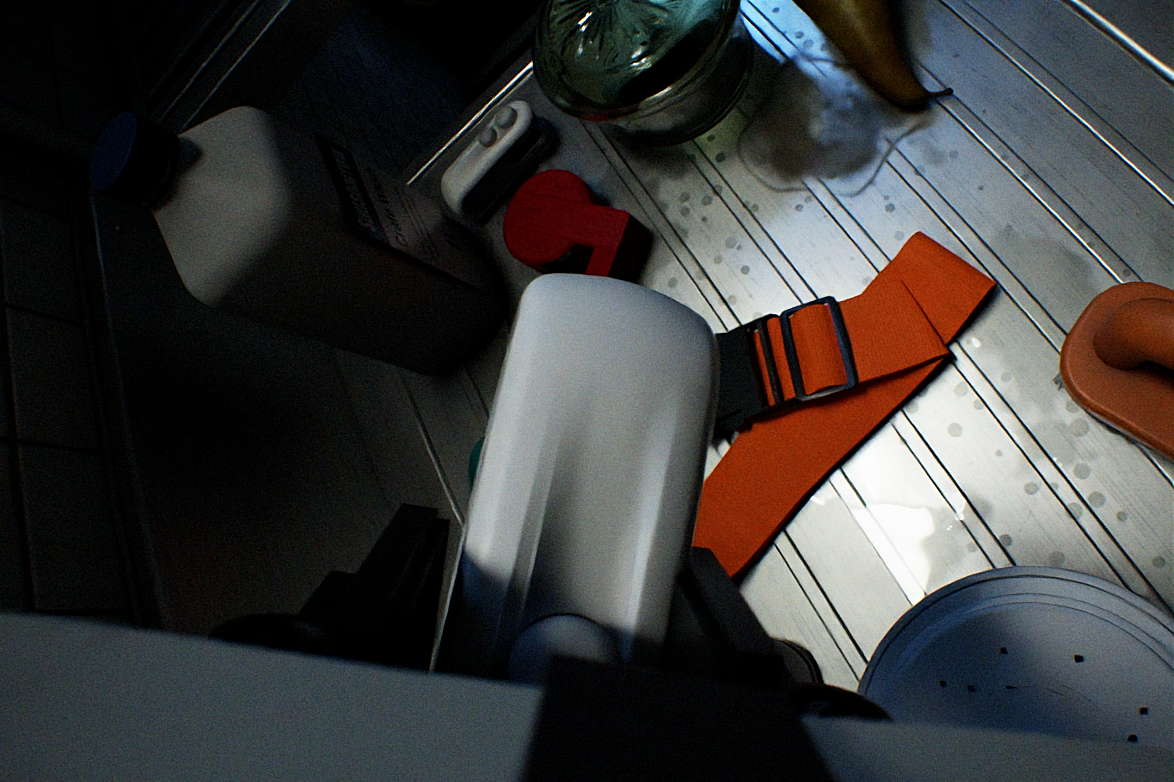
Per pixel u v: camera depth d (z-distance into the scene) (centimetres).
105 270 47.4
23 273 44.5
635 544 10.1
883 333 39.8
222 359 51.7
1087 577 19.1
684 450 10.6
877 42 41.7
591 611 9.7
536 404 10.3
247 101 56.5
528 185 52.8
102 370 44.0
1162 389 31.0
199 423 46.2
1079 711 17.6
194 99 55.6
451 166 55.9
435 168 62.7
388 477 57.4
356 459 57.0
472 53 190.7
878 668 21.2
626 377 10.5
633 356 10.6
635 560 10.1
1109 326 29.6
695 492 10.7
